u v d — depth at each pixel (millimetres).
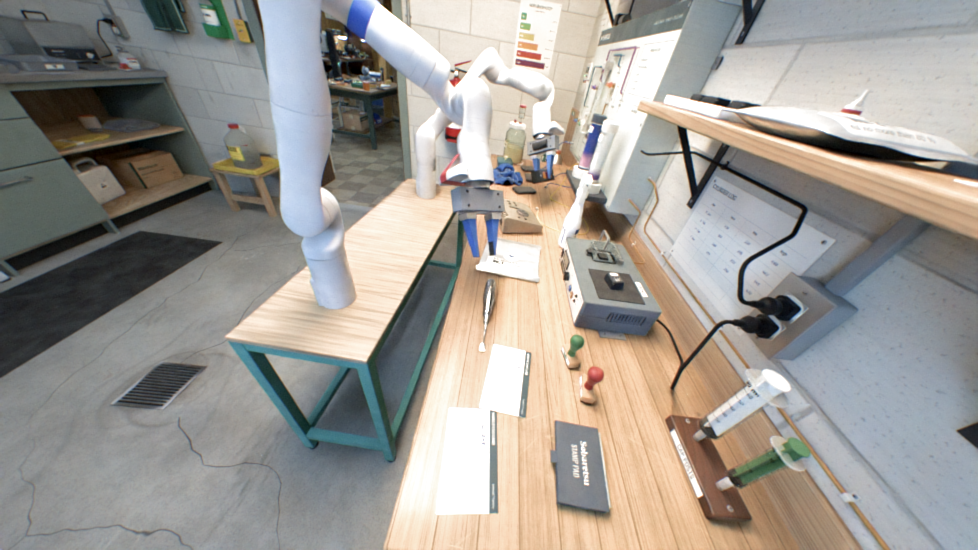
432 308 1765
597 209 1175
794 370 402
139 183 2117
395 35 469
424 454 377
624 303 577
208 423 1102
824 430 359
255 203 2432
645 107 565
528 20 1769
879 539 295
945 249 283
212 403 1160
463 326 564
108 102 2103
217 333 1412
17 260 1524
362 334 727
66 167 1603
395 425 1074
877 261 324
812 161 247
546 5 1724
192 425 1089
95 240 1796
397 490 1025
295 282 837
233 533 881
